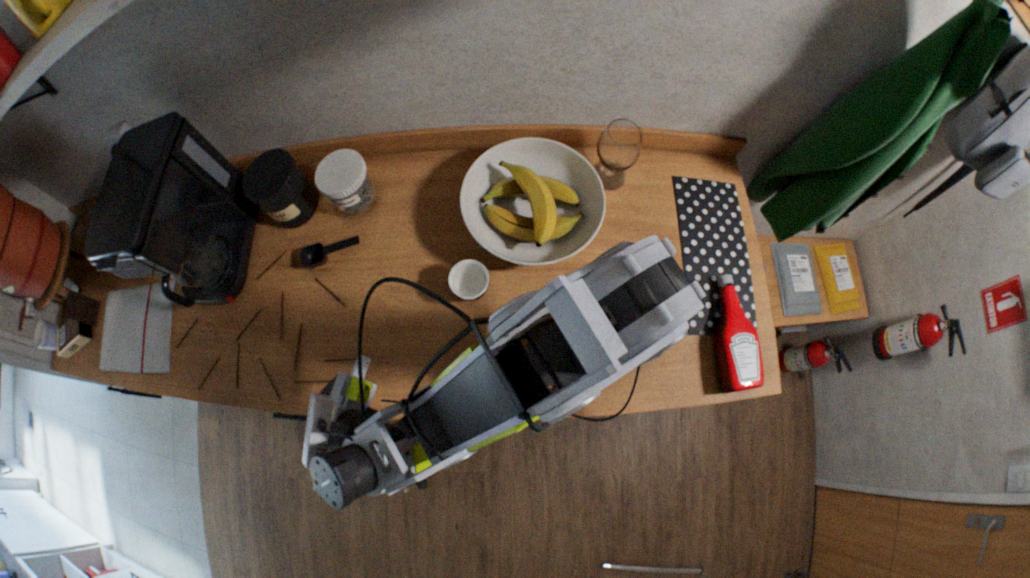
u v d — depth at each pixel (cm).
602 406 63.4
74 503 120.6
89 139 49.6
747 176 86.8
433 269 69.7
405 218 72.4
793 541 129.8
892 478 90.6
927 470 74.0
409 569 130.8
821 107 58.4
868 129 44.4
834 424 131.4
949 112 45.7
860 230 113.3
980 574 32.7
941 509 62.0
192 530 128.3
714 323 66.9
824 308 114.0
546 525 136.9
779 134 69.2
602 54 54.3
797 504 134.9
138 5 28.8
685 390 63.9
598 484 141.3
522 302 26.1
